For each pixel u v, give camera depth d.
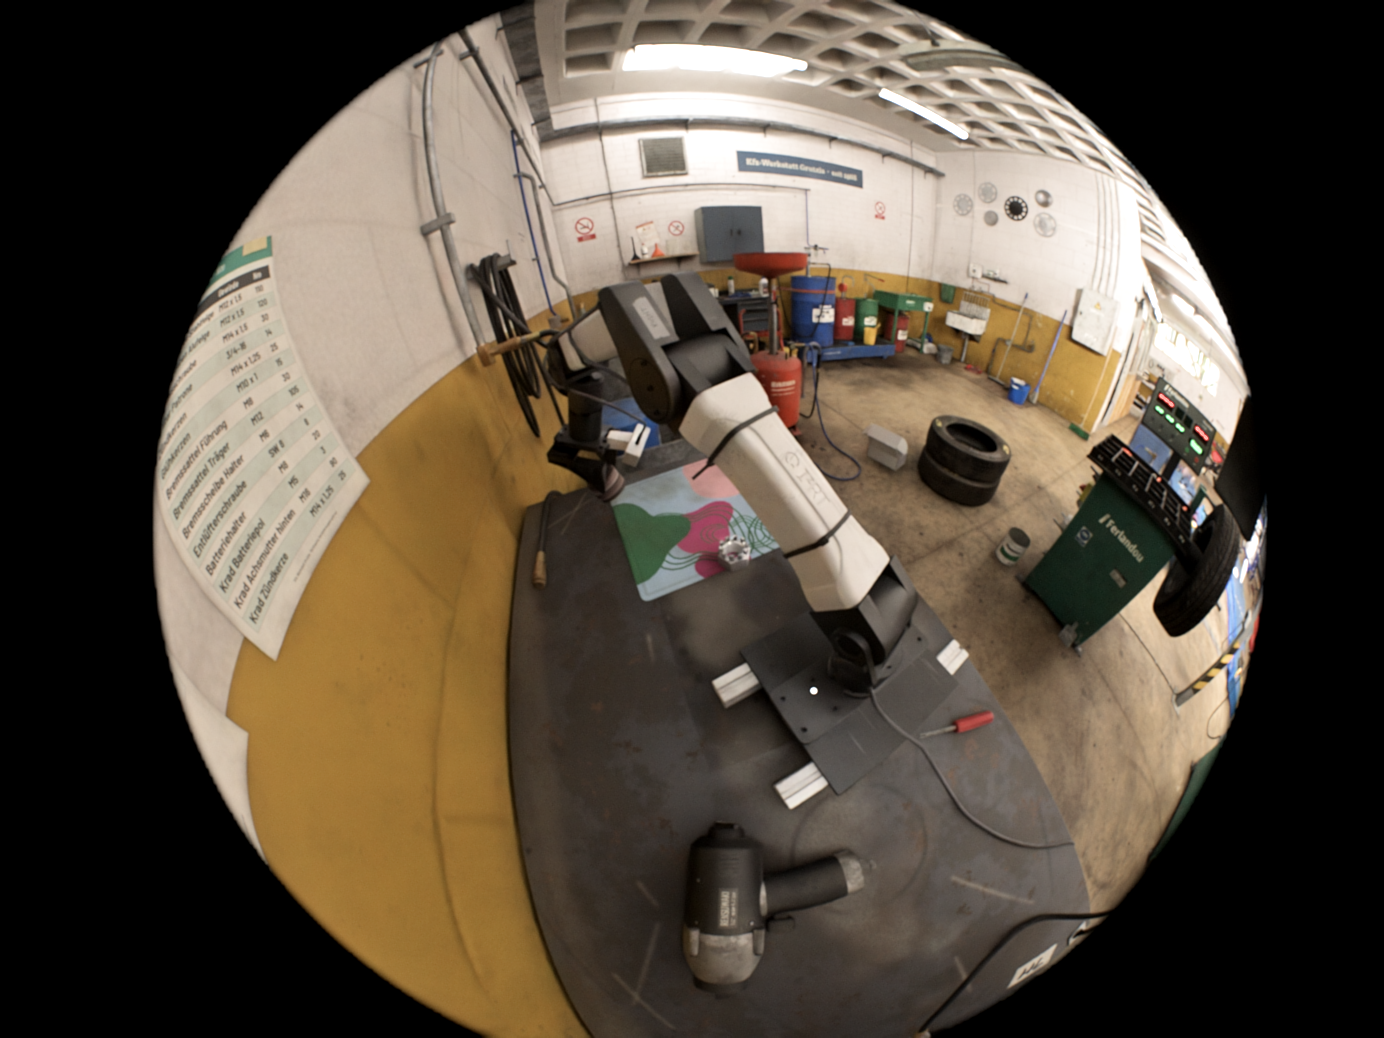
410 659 0.226
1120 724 0.562
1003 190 1.688
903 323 3.773
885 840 0.211
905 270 3.614
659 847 0.236
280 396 0.100
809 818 0.246
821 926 0.154
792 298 3.337
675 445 1.378
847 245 3.233
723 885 0.168
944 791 0.231
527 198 1.126
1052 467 1.915
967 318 3.240
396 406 0.277
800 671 0.335
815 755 0.268
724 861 0.185
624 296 0.201
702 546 0.531
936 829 0.203
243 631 0.055
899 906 0.150
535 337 0.508
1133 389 2.397
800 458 0.236
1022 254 2.097
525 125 0.969
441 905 0.088
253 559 0.076
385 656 0.194
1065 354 2.248
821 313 3.243
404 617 0.238
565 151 1.724
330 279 0.127
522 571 0.530
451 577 0.345
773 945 0.145
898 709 0.285
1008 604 1.201
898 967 0.088
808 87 1.289
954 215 2.657
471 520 0.434
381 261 0.205
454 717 0.255
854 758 0.258
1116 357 1.543
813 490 0.232
